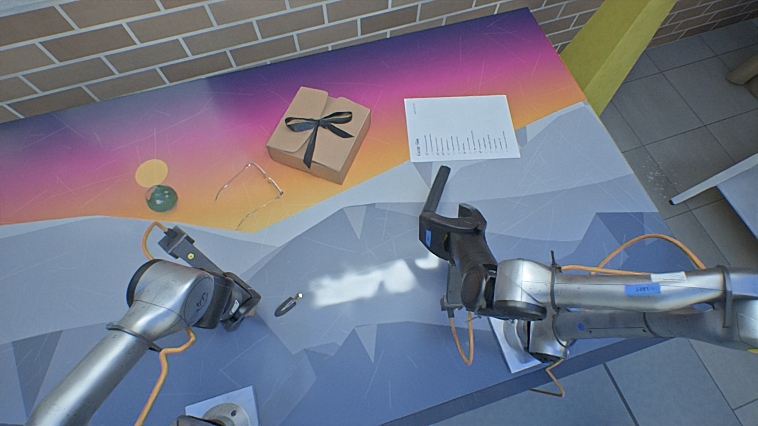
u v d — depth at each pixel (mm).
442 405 741
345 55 1082
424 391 747
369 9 1271
